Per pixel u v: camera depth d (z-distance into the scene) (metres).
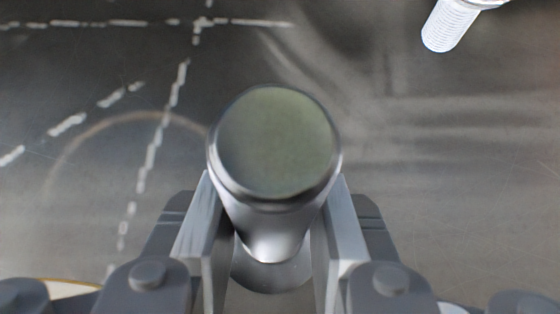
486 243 0.140
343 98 0.156
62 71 0.157
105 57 0.159
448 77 0.159
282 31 0.164
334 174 0.057
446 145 0.151
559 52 0.164
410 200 0.144
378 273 0.062
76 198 0.142
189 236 0.074
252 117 0.057
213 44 0.162
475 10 0.139
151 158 0.147
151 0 0.167
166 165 0.146
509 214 0.143
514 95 0.157
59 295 0.114
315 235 0.095
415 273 0.065
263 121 0.057
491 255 0.139
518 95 0.157
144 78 0.157
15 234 0.138
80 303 0.064
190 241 0.073
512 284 0.136
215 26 0.164
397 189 0.145
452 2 0.139
